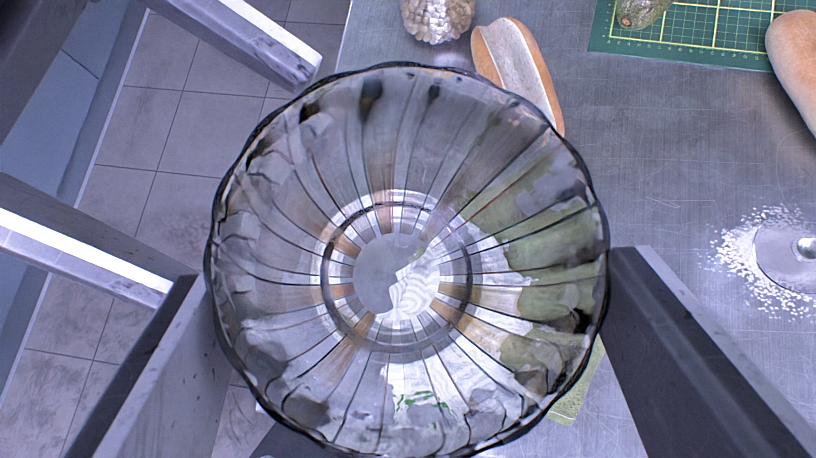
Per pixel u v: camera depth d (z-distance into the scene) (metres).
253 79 1.688
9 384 1.474
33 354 1.494
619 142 0.501
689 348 0.077
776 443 0.062
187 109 1.686
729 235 0.460
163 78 1.738
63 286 1.548
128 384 0.076
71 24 0.137
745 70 0.506
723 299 0.445
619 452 0.420
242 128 1.635
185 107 1.690
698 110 0.500
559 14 0.555
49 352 1.489
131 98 1.730
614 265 0.099
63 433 1.410
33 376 1.473
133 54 1.786
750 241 0.456
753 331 0.434
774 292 0.441
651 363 0.085
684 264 0.458
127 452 0.068
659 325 0.083
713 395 0.070
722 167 0.480
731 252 0.455
